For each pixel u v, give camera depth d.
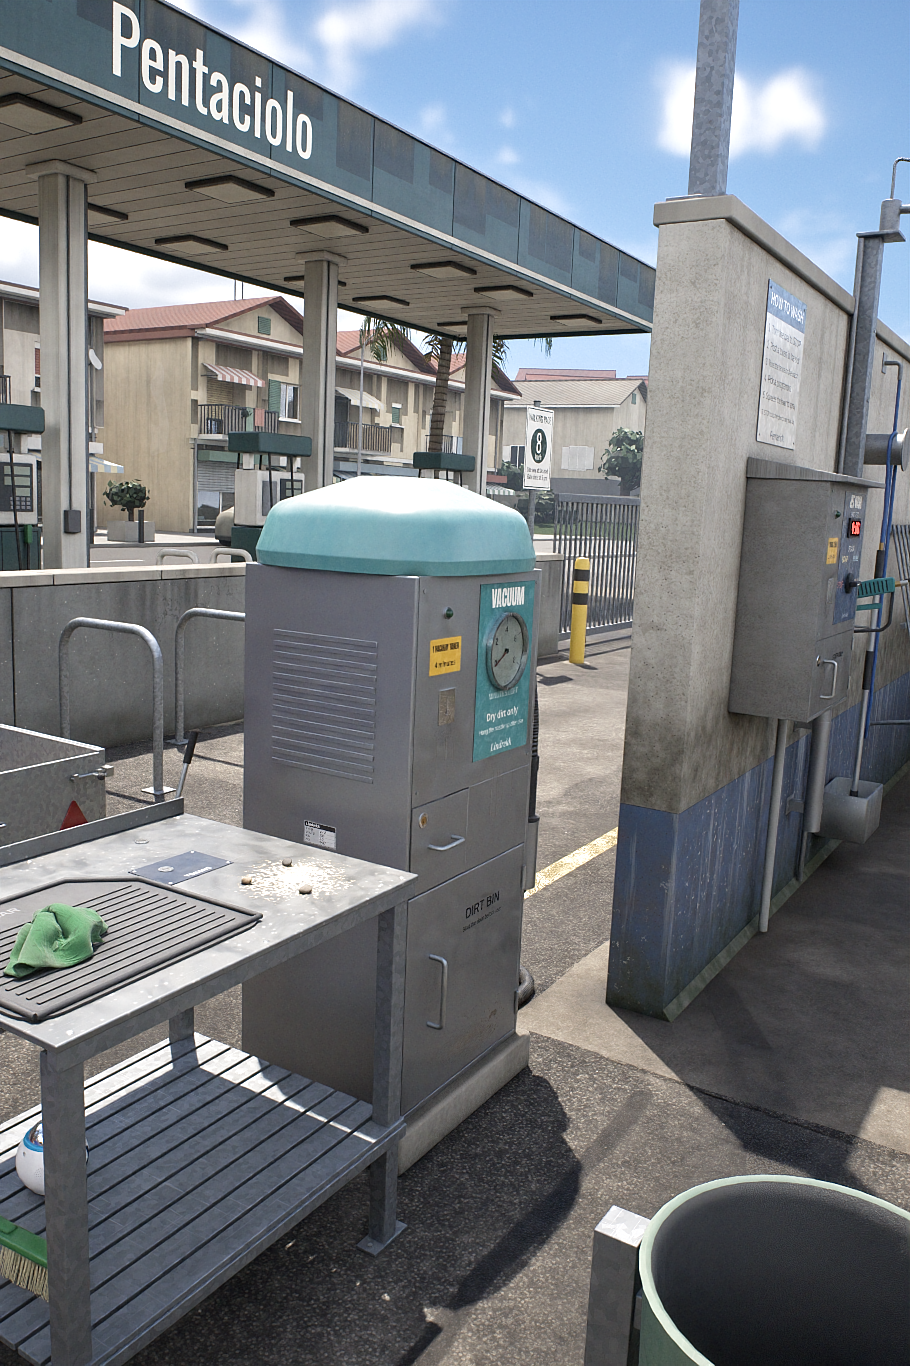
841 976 3.421
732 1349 1.198
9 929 1.651
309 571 2.268
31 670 5.539
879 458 4.265
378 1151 2.006
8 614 5.382
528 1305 1.947
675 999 3.151
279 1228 1.771
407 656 2.159
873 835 4.983
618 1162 2.395
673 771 2.971
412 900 2.263
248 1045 2.540
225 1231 1.732
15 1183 1.824
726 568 3.064
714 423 2.832
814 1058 2.891
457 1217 2.185
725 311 2.801
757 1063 2.853
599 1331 1.131
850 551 3.313
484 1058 2.632
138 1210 1.772
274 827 2.410
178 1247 1.688
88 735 5.905
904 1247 1.119
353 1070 2.370
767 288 3.074
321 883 1.929
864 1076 2.805
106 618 5.911
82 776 3.165
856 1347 1.163
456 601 2.264
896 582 3.767
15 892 1.820
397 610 2.158
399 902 1.961
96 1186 1.828
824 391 3.747
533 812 2.748
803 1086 2.745
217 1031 2.907
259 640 2.368
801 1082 2.764
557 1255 2.084
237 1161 1.918
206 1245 1.696
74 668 5.769
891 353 4.627
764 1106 2.644
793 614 3.099
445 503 2.244
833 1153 2.458
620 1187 2.306
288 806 2.380
